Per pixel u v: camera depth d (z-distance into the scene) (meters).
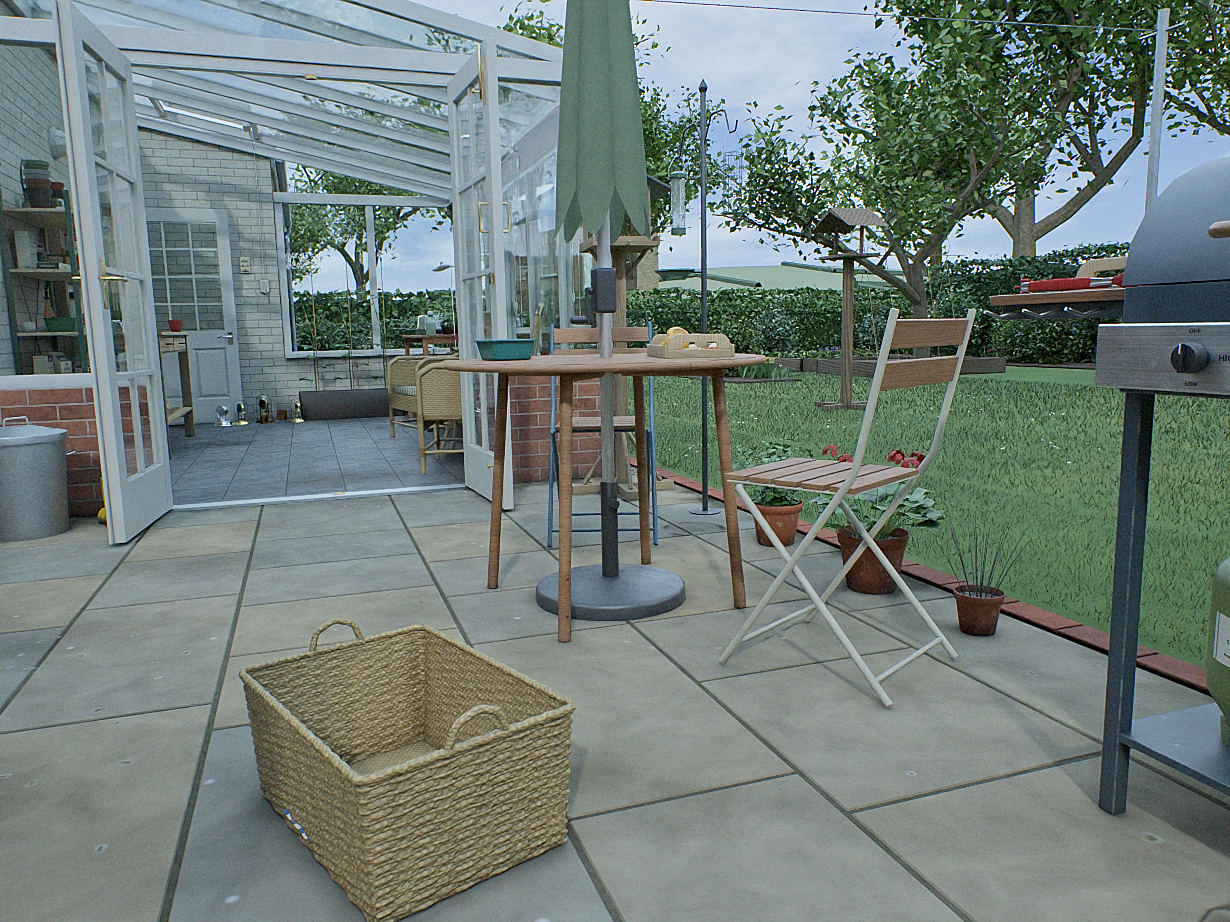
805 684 2.015
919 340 1.864
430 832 1.234
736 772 1.622
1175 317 1.270
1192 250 1.247
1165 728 1.448
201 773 1.664
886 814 1.473
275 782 1.481
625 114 2.411
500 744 1.287
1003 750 1.686
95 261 3.336
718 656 2.197
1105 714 1.455
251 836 1.446
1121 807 1.459
